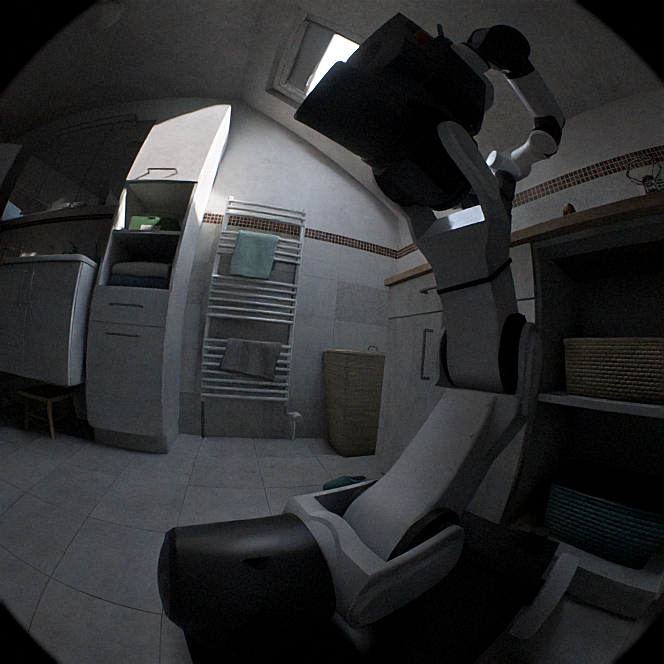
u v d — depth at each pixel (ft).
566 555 0.794
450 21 1.199
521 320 1.248
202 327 4.425
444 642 0.543
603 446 1.598
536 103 0.922
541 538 0.914
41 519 0.857
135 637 0.458
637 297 1.345
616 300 1.607
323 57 2.817
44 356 2.109
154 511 1.895
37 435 2.070
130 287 3.002
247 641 0.415
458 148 0.831
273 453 4.159
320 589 0.586
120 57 1.513
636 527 0.557
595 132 1.268
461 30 1.279
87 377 2.686
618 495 1.155
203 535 0.621
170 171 3.039
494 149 2.961
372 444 4.427
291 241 4.705
